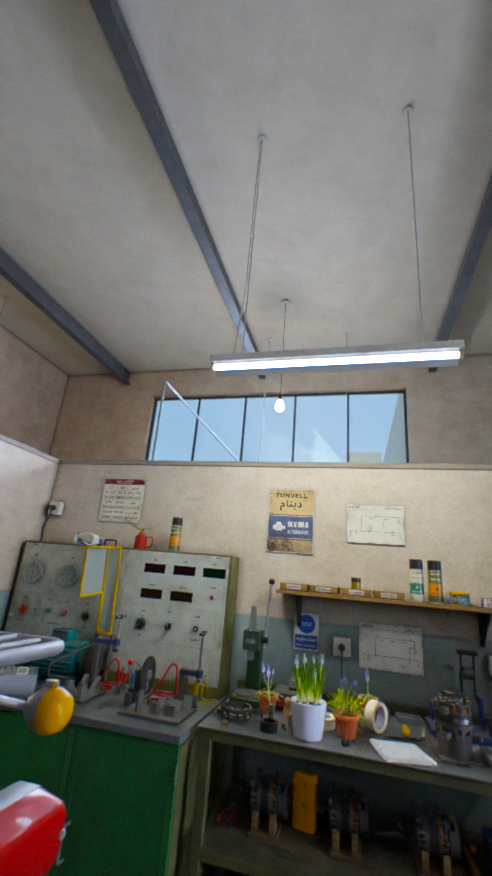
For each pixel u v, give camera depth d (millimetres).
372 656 2065
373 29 2148
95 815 1536
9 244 3841
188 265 3906
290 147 2767
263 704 1806
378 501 2312
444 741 1510
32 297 4255
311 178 2965
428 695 1960
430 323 4434
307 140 2714
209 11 2135
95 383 6236
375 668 2045
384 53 2240
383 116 2538
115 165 2997
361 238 3436
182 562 2306
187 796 1612
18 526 2589
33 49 2358
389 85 2380
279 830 1630
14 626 2429
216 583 2220
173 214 3364
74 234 3657
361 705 1911
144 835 1476
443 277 3778
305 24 2152
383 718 1742
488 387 4767
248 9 2114
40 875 371
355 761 1458
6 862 335
